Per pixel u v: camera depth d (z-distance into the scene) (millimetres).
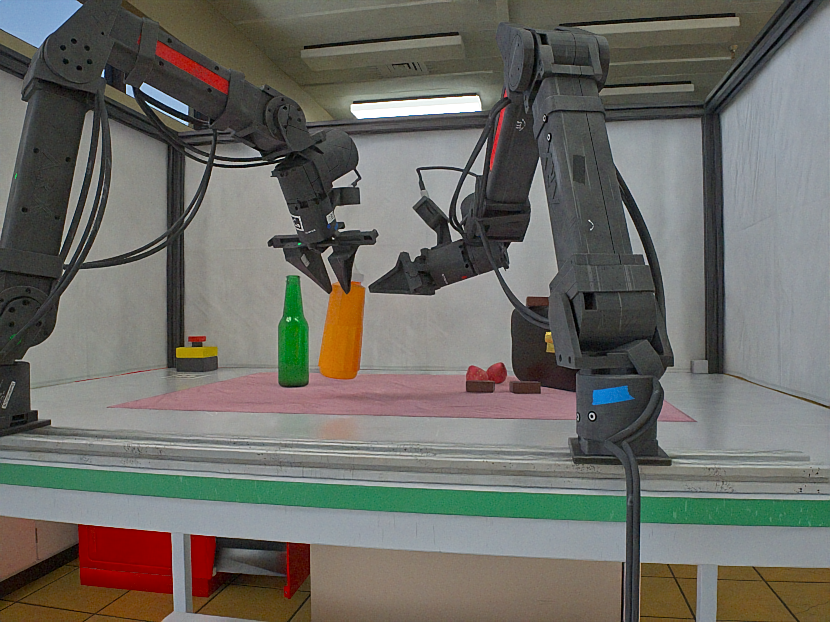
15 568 1960
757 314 1090
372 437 660
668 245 1328
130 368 1378
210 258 1510
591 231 503
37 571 2147
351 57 4727
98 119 616
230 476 502
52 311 597
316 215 832
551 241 1374
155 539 2070
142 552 2077
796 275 928
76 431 581
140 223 1412
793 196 931
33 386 1089
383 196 1437
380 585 1605
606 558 454
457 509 464
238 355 1504
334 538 491
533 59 572
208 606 1979
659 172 1331
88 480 520
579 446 487
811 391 884
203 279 1516
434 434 675
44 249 596
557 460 467
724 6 4065
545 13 4223
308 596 2065
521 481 467
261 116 766
